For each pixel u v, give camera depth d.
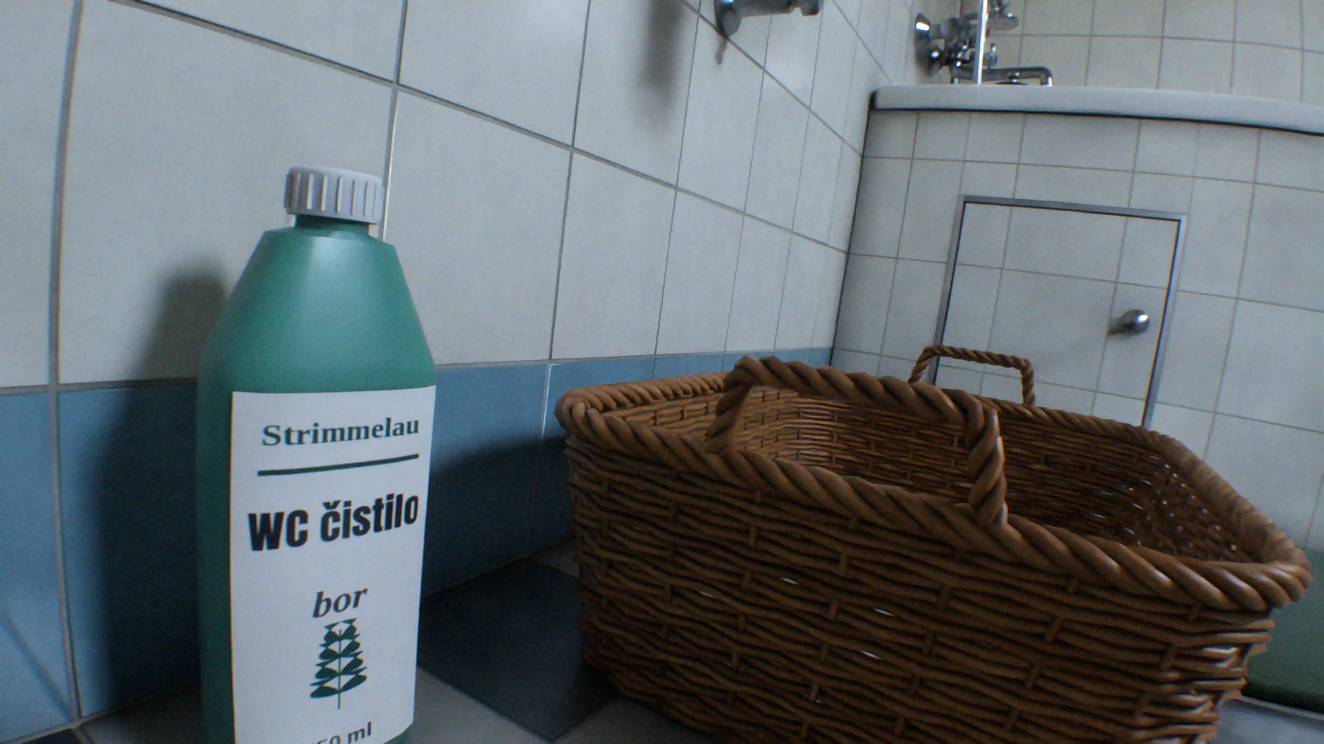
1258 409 0.792
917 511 0.248
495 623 0.413
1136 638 0.220
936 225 0.998
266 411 0.221
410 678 0.287
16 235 0.219
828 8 0.830
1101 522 0.568
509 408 0.466
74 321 0.242
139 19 0.239
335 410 0.237
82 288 0.242
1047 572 0.233
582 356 0.525
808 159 0.857
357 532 0.252
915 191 1.011
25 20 0.205
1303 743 0.337
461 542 0.449
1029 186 0.928
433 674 0.355
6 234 0.216
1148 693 0.221
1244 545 0.275
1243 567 0.204
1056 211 0.910
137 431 0.269
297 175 0.231
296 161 0.308
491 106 0.403
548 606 0.443
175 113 0.259
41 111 0.218
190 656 0.302
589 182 0.494
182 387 0.283
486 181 0.411
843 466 0.703
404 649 0.279
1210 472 0.377
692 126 0.603
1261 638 0.215
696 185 0.628
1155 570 0.208
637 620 0.339
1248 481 0.801
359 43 0.322
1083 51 1.430
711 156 0.643
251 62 0.281
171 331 0.275
